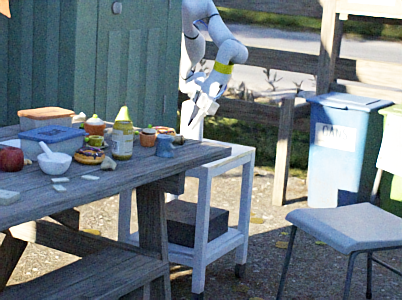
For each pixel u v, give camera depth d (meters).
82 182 2.413
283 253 4.125
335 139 4.758
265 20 19.092
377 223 3.255
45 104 4.987
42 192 2.291
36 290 2.434
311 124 4.829
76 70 4.839
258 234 4.390
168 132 2.997
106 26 4.994
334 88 5.159
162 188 2.815
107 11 4.978
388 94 4.984
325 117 4.764
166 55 5.588
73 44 4.805
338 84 5.141
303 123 5.577
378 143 4.893
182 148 2.913
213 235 3.587
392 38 16.701
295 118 4.888
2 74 5.132
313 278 3.835
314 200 4.910
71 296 2.409
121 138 2.669
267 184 5.367
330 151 4.791
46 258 3.857
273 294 3.622
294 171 5.699
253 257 4.050
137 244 3.515
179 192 2.788
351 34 16.906
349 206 3.451
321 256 4.127
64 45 4.847
